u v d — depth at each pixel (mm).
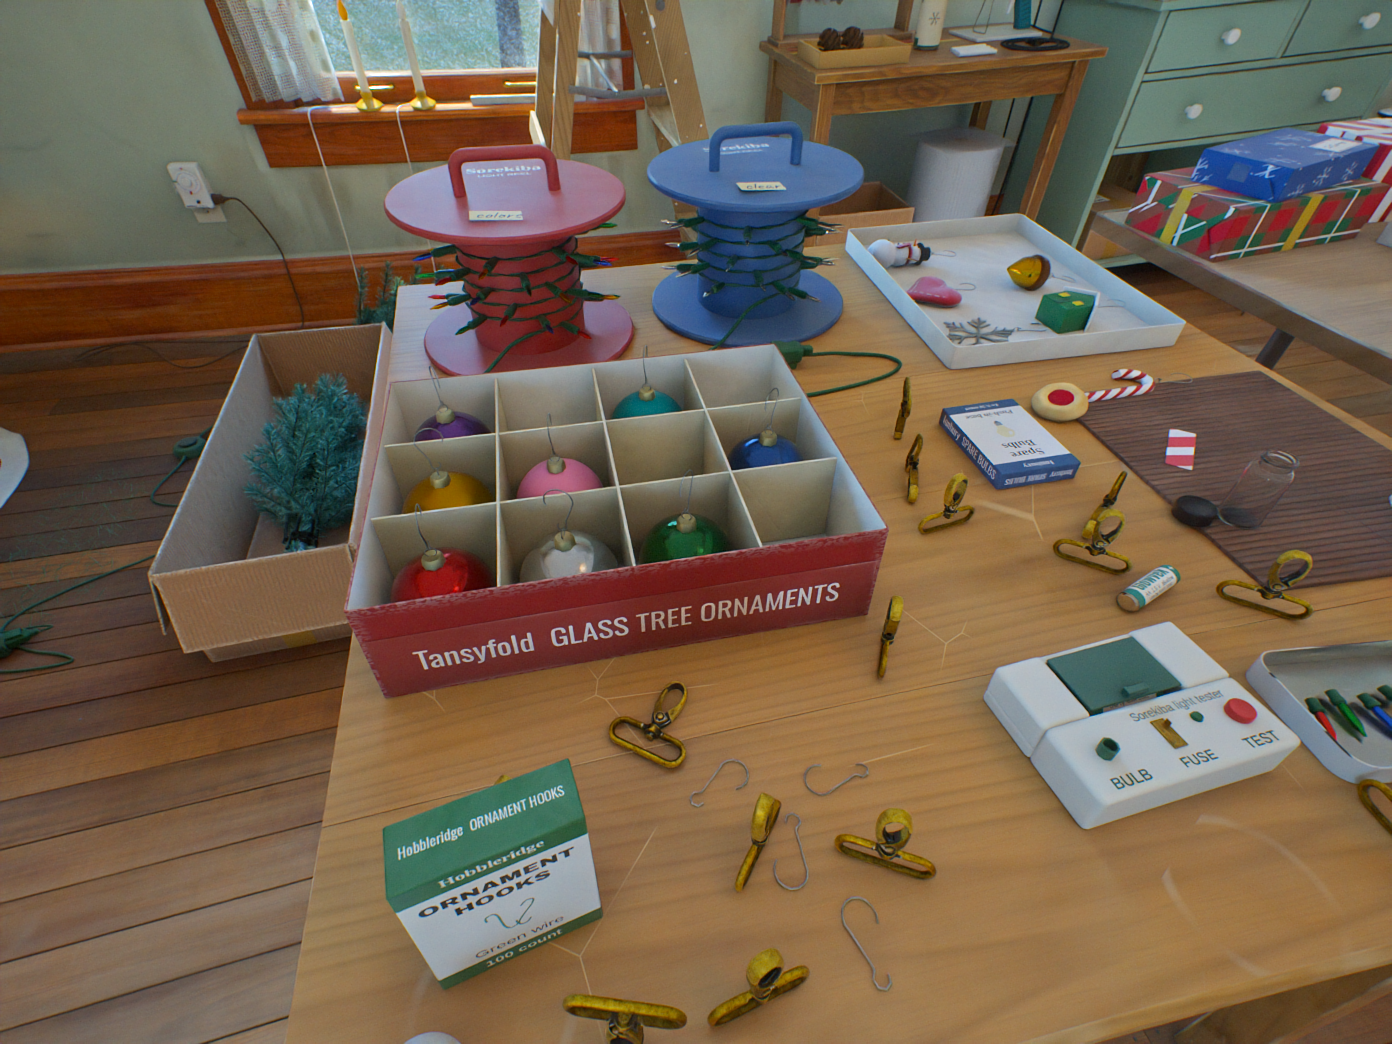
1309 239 896
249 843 1103
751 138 840
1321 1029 942
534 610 422
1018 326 802
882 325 815
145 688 1310
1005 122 2477
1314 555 534
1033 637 481
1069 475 602
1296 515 566
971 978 336
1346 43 2136
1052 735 392
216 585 1225
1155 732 394
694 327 797
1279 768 415
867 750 419
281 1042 925
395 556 478
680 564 422
